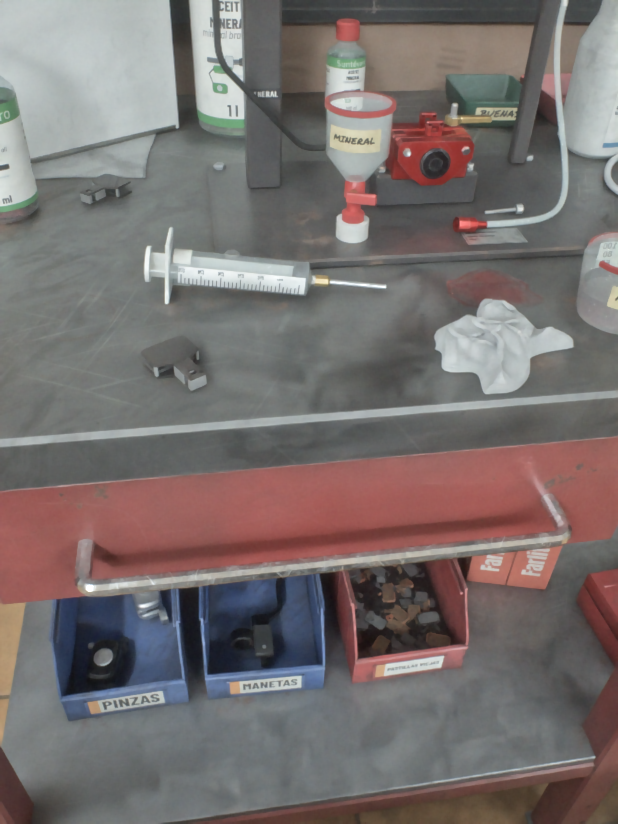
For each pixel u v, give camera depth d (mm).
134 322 488
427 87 925
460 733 885
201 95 747
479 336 459
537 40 631
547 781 882
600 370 460
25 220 601
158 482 442
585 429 458
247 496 462
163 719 889
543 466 488
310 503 476
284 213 606
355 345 474
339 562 458
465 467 476
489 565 1032
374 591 1022
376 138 506
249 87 585
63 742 863
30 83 651
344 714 900
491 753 867
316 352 466
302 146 596
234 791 826
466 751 868
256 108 596
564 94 897
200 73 732
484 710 909
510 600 1038
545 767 862
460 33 888
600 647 982
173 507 458
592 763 873
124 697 869
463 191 622
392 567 1056
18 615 1339
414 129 600
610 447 486
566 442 475
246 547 495
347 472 462
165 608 1007
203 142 750
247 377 444
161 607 994
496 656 968
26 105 658
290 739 874
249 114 599
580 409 446
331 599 1031
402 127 601
